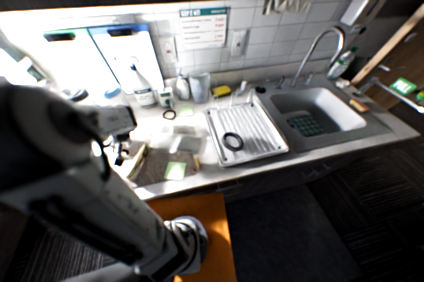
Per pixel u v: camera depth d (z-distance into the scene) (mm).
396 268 1076
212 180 555
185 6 572
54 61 603
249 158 607
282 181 1032
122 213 147
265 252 1131
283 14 673
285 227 1230
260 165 592
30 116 81
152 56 672
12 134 75
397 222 1253
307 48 846
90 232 137
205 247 474
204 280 460
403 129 705
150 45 634
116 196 146
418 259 1106
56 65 616
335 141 659
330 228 1225
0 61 526
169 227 276
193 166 586
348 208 1320
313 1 658
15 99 79
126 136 391
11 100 78
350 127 804
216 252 502
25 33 517
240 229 1222
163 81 788
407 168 1553
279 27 716
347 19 722
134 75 652
